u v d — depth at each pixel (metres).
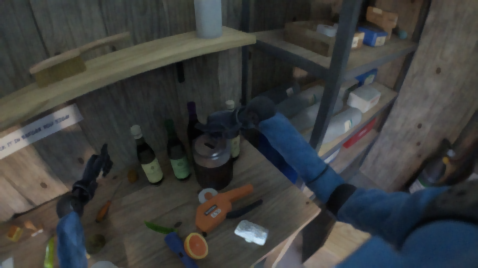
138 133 0.605
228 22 0.749
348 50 0.482
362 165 1.789
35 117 0.516
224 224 0.646
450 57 0.850
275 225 0.638
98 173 0.523
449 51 0.841
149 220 0.652
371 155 1.665
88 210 0.664
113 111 0.687
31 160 0.567
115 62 0.497
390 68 1.246
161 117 0.825
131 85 0.677
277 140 0.467
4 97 0.415
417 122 1.202
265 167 0.823
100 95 0.626
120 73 0.453
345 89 1.080
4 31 0.341
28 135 0.523
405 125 1.296
